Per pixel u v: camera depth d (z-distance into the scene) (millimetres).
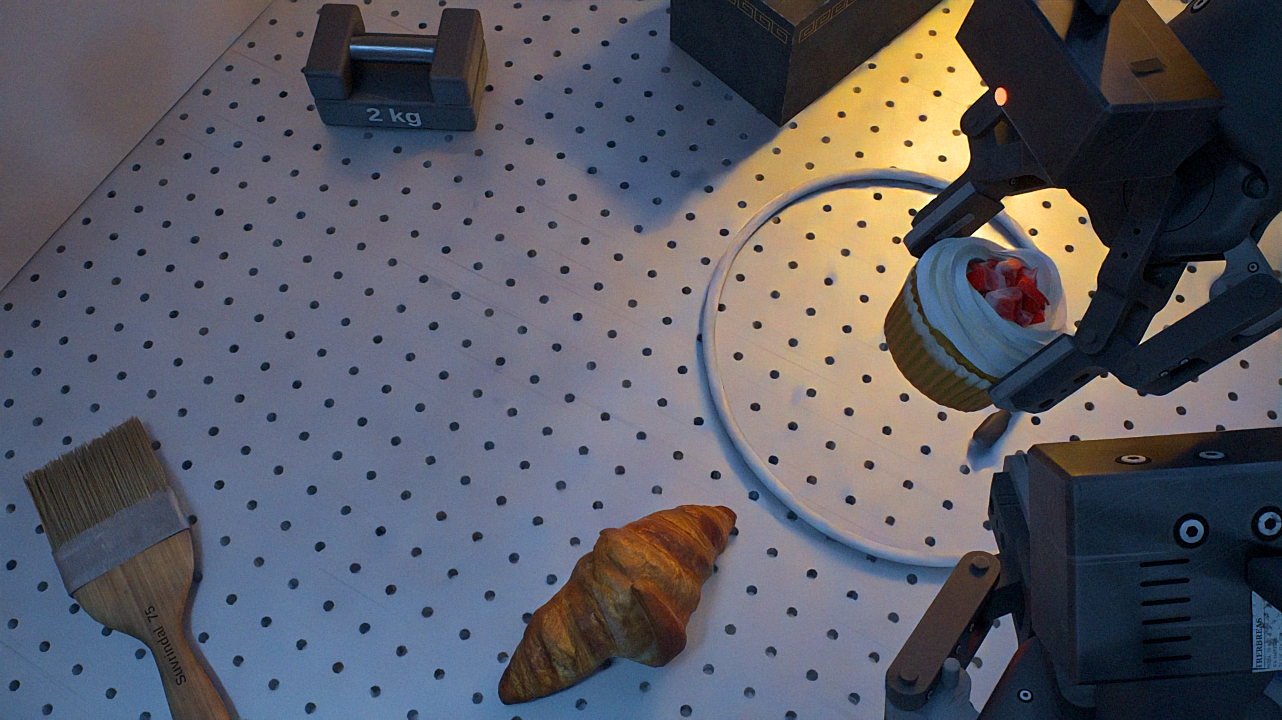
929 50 848
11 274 766
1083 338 412
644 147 810
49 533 677
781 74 773
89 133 772
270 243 778
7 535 686
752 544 677
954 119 818
